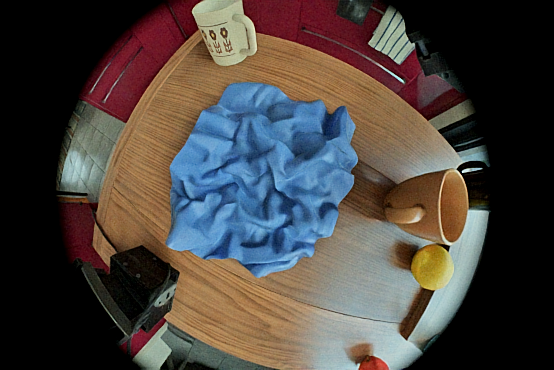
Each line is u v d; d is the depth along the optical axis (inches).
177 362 33.94
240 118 6.36
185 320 7.25
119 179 7.78
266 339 7.19
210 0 4.29
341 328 7.21
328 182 6.95
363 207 7.65
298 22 22.53
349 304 7.32
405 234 7.54
